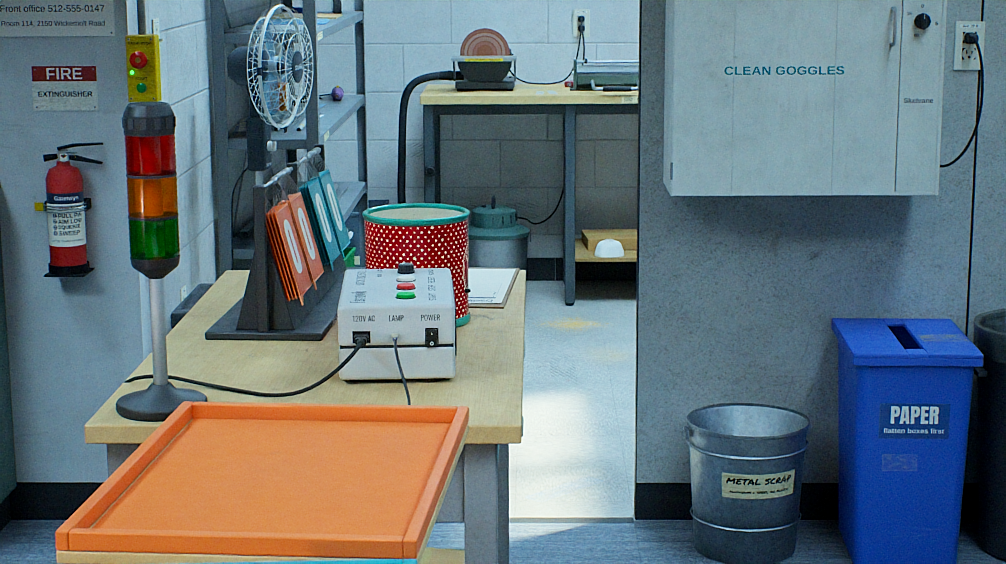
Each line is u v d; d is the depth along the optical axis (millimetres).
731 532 4060
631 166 7329
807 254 4248
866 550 4020
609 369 5913
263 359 2353
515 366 2308
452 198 7370
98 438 2046
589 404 5475
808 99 3936
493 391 2183
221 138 5224
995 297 4261
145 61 4103
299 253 2529
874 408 3940
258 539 1493
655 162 4209
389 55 7255
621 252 6912
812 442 4342
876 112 3939
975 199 4213
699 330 4290
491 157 7332
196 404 1905
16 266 4289
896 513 3995
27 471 4394
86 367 4337
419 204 2623
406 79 7273
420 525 1517
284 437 1831
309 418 1896
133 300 4301
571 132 6784
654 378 4317
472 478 2068
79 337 4322
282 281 2473
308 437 1831
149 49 4125
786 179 3974
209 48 5215
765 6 3897
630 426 5228
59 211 4160
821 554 4145
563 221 7284
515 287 2824
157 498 1640
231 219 5030
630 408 5426
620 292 7179
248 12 5925
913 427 3945
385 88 7282
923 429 3945
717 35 3911
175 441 1820
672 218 4236
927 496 3981
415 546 1482
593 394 5593
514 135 7312
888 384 3926
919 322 4210
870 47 3911
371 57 7258
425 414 1884
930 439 3950
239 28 5362
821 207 4224
